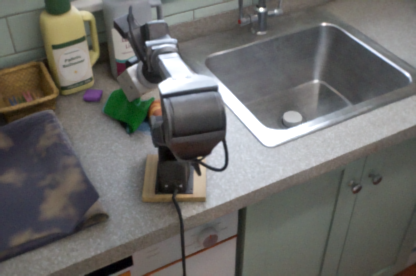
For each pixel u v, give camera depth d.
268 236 1.307
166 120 0.711
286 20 1.635
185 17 1.499
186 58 1.461
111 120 1.255
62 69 1.277
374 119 1.262
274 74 1.636
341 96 1.672
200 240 1.146
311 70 1.707
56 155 1.090
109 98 1.279
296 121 1.544
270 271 1.416
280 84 1.672
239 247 1.294
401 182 1.491
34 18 1.286
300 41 1.615
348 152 1.174
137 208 1.043
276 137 1.206
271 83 1.650
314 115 1.598
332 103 1.645
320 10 1.687
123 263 1.084
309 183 1.244
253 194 1.089
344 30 1.590
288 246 1.386
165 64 0.854
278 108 1.624
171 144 0.722
